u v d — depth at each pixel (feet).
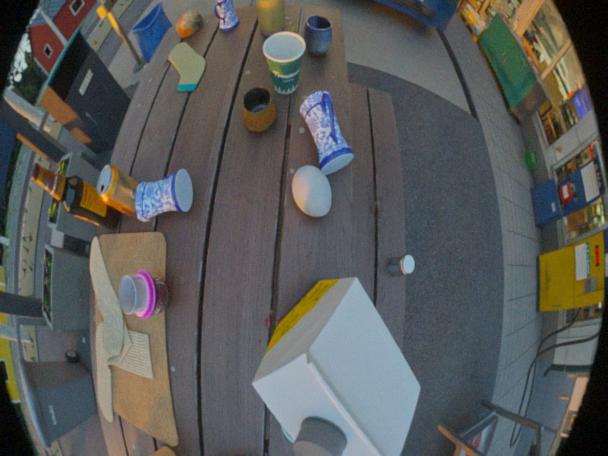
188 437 0.899
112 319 0.966
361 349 0.309
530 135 3.858
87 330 3.027
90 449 2.051
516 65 3.030
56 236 2.753
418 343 3.197
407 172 3.791
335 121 1.044
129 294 0.804
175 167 1.212
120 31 2.982
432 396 2.970
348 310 0.333
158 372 0.961
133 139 1.272
